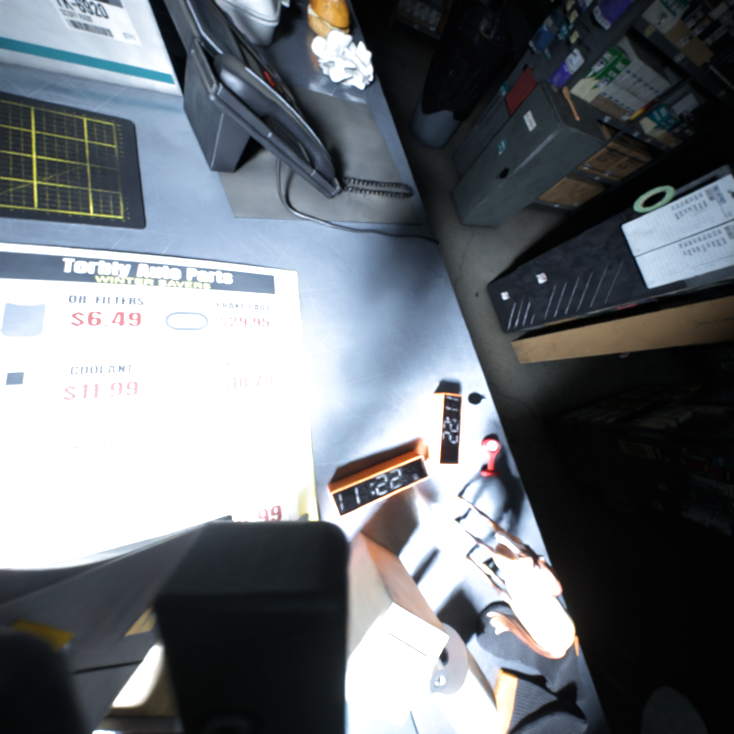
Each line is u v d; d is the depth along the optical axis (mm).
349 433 320
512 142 1495
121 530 220
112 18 264
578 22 1269
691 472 1198
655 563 1932
